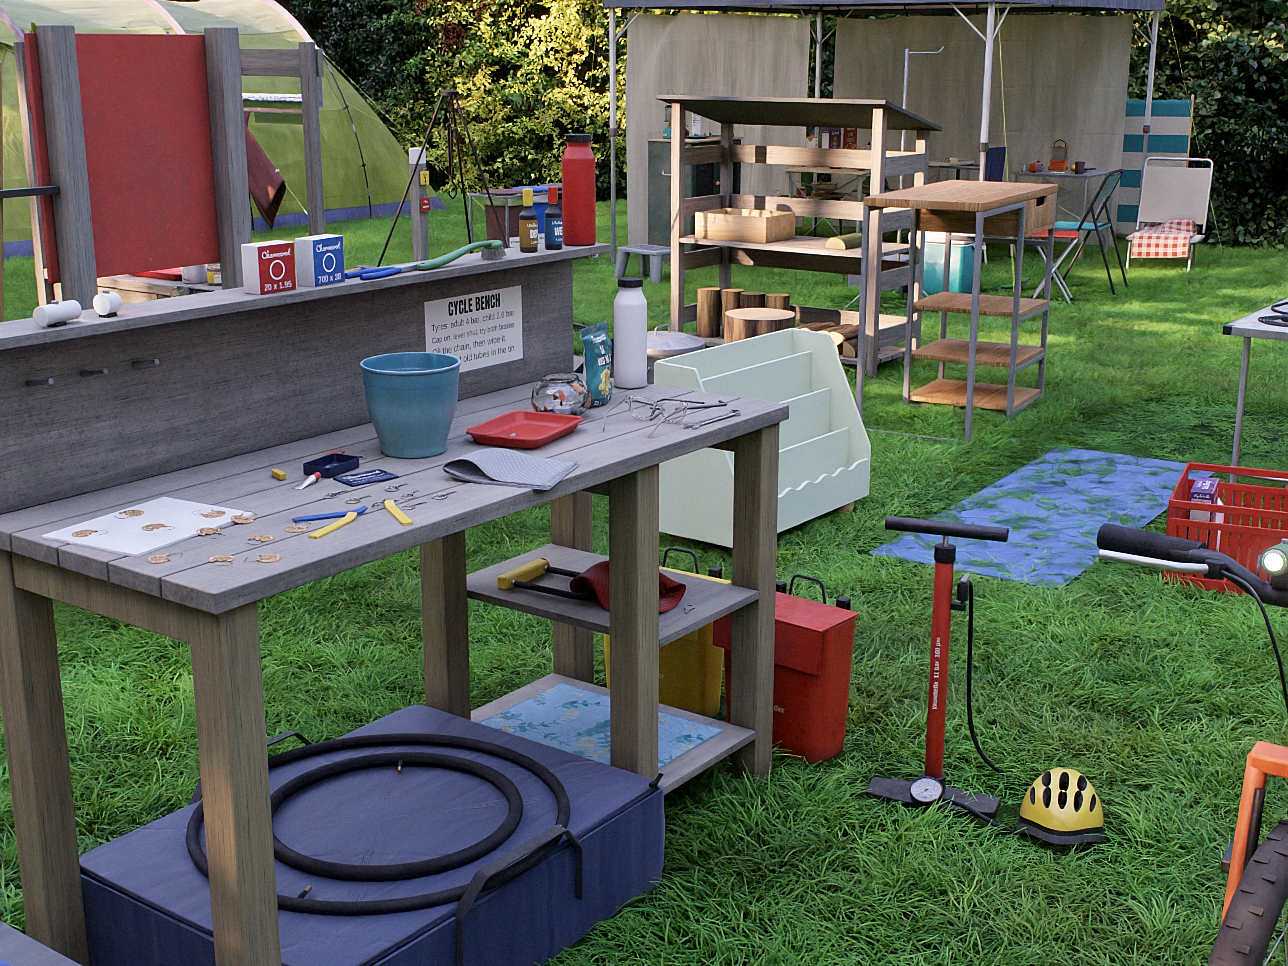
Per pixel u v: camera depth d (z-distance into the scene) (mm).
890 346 8213
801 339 5643
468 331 3376
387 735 3231
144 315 2592
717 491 5014
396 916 2599
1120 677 4115
